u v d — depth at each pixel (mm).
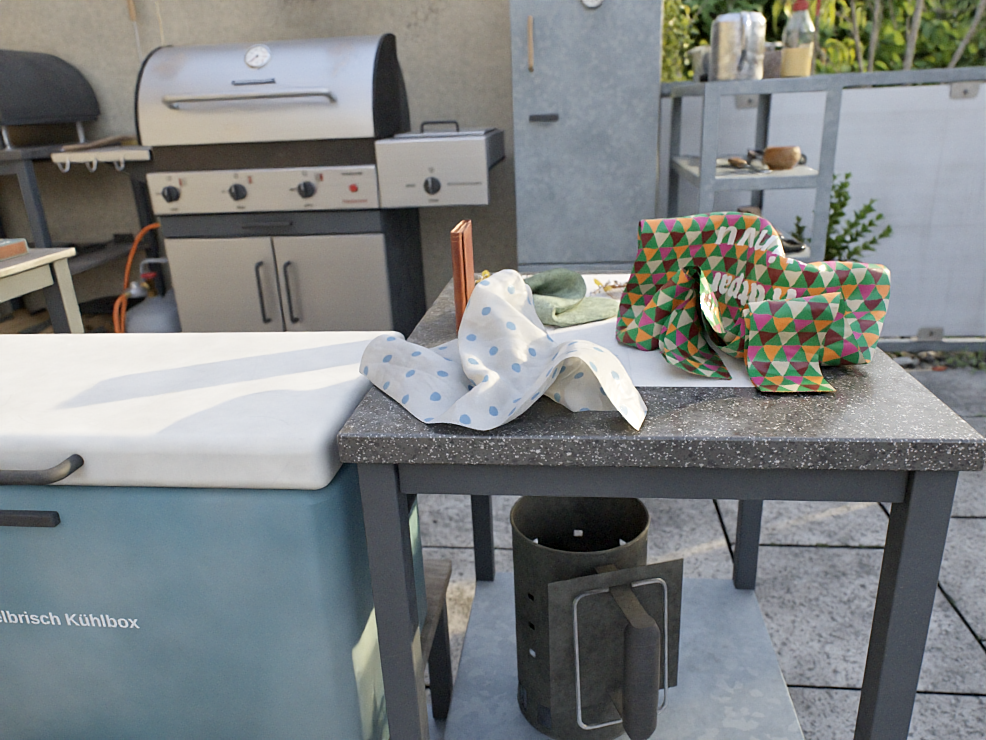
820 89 1716
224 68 2166
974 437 507
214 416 627
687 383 623
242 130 2147
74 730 715
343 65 2117
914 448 510
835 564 1617
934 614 1452
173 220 2269
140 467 600
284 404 646
